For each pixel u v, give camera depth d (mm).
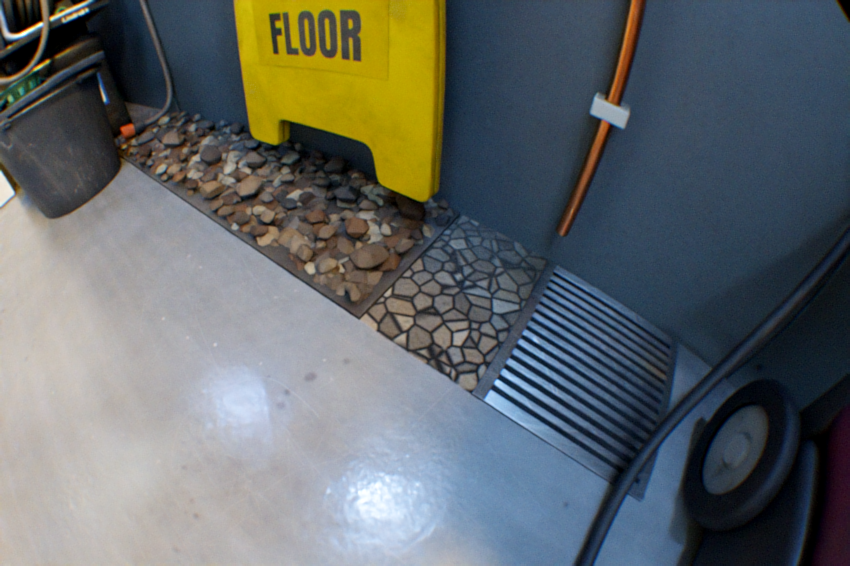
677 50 127
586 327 300
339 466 245
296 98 349
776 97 73
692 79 133
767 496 76
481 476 231
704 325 240
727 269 192
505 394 270
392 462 245
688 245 219
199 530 211
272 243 391
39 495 209
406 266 360
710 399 229
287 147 542
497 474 231
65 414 268
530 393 267
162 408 277
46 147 389
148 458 247
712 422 187
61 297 373
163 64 608
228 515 221
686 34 111
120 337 328
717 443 168
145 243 423
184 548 201
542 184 310
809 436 67
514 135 296
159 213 464
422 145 289
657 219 234
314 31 268
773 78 66
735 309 199
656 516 177
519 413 256
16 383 288
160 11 489
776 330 158
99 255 418
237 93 543
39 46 370
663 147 191
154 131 651
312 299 346
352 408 275
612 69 183
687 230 213
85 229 466
